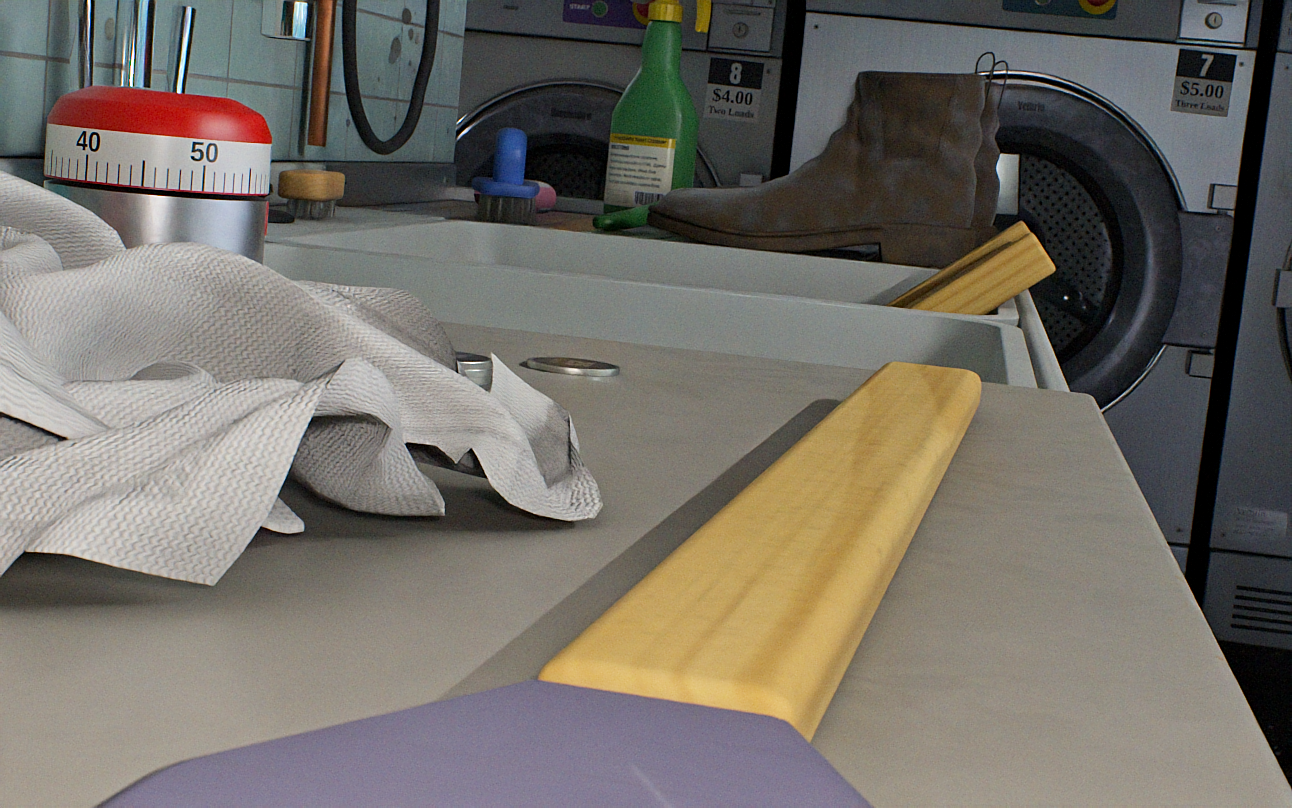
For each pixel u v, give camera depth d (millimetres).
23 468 247
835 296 1659
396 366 316
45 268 320
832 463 336
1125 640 281
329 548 290
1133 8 3265
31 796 178
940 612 287
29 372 259
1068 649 272
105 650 227
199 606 250
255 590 261
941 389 464
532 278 1177
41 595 248
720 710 186
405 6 1950
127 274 306
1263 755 230
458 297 1185
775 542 264
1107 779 215
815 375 580
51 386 262
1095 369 3236
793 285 1664
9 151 1191
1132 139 3197
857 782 205
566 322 1175
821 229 1730
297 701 214
